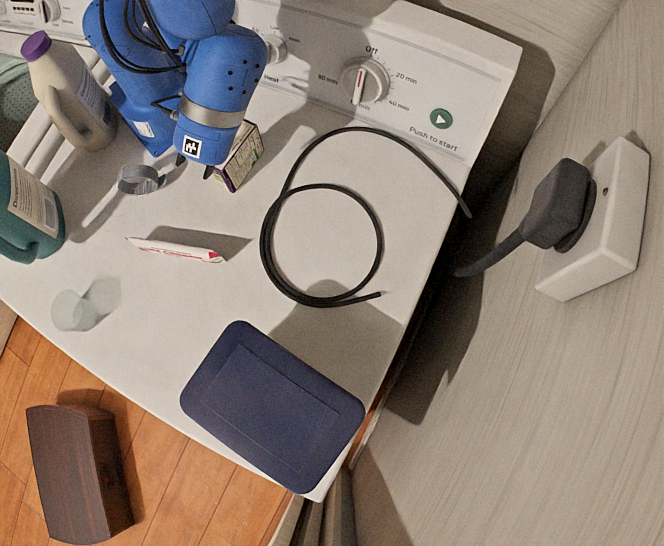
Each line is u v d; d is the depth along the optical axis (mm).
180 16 321
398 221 623
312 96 664
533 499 247
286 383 466
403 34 520
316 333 584
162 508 1330
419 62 543
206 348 581
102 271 612
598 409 228
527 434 313
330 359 575
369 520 697
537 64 635
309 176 643
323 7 530
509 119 806
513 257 617
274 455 445
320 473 440
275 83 672
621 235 252
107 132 643
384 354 575
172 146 664
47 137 683
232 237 621
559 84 648
